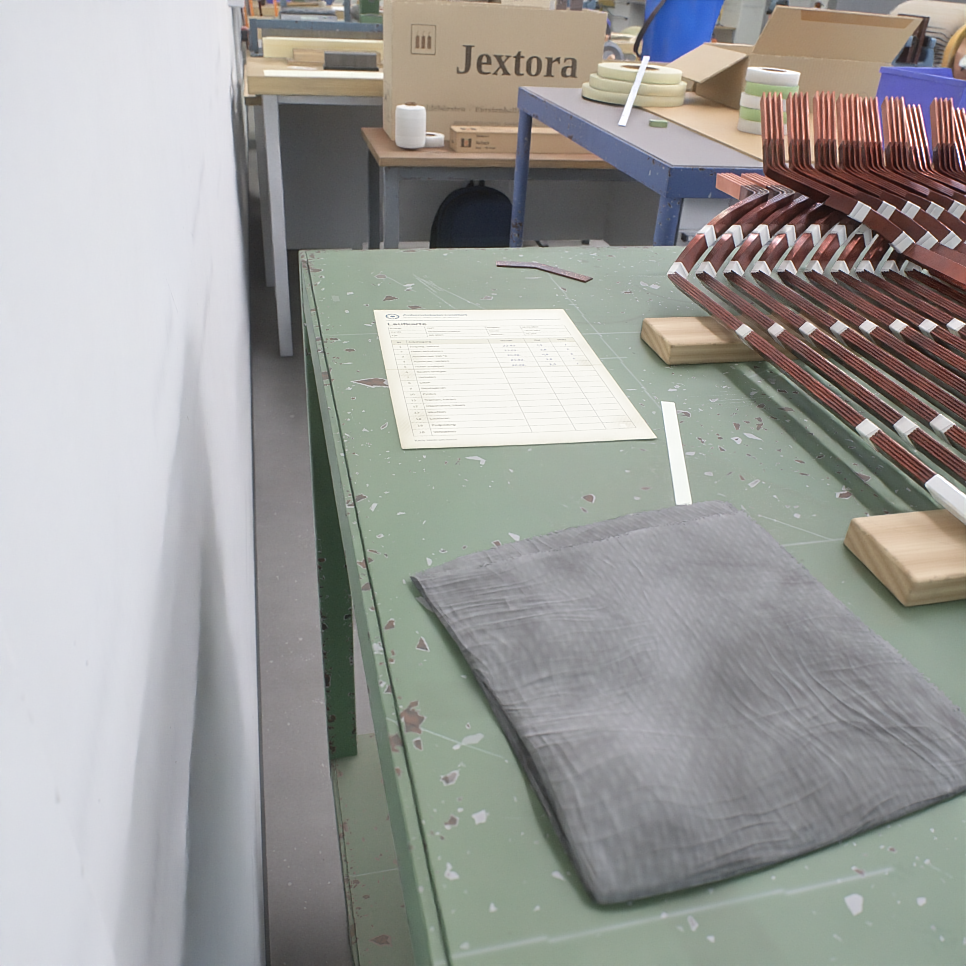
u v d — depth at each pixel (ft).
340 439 1.562
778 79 4.566
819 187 2.304
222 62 6.414
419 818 0.890
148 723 1.296
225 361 4.104
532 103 5.746
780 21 5.154
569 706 0.993
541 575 1.215
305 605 5.713
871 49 5.444
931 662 1.131
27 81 0.871
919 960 0.778
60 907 0.679
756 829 0.874
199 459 2.446
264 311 10.162
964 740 0.992
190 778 1.706
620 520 1.353
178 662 1.681
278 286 8.680
